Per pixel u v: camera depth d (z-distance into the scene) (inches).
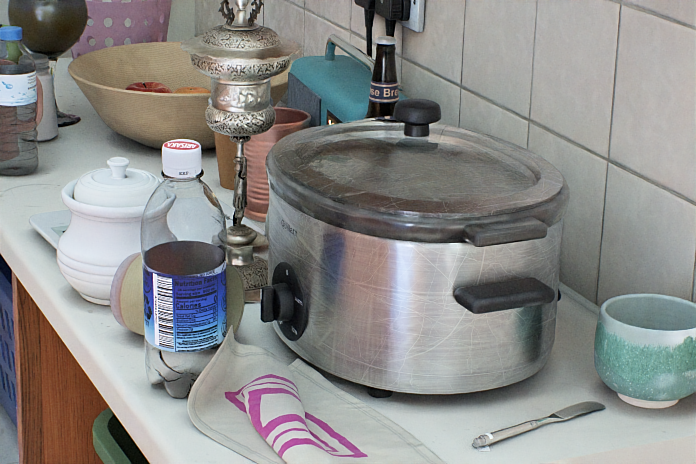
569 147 65.79
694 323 57.67
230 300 61.39
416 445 53.36
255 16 62.63
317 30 87.92
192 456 52.25
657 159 60.28
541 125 67.69
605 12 62.37
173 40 111.48
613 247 63.58
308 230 56.54
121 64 89.41
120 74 89.13
